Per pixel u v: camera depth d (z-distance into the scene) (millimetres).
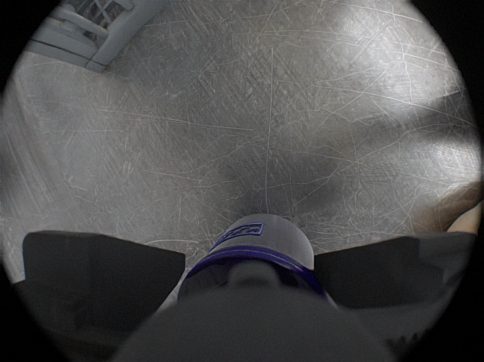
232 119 187
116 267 73
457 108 142
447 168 151
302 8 161
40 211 197
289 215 187
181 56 190
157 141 207
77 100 225
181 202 210
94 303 61
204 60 186
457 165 148
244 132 186
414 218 162
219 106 188
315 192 179
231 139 190
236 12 173
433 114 149
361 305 80
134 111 209
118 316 71
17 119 219
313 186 179
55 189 224
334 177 174
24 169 202
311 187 179
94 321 60
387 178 164
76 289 60
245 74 179
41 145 235
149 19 190
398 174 162
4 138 193
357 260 85
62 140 238
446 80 142
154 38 194
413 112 153
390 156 161
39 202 200
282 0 163
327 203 178
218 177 197
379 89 157
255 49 174
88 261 60
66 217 219
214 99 188
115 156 221
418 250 56
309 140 175
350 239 177
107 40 182
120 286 74
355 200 172
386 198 166
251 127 184
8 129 202
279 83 174
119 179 224
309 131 174
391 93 155
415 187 159
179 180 207
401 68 150
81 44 167
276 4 165
